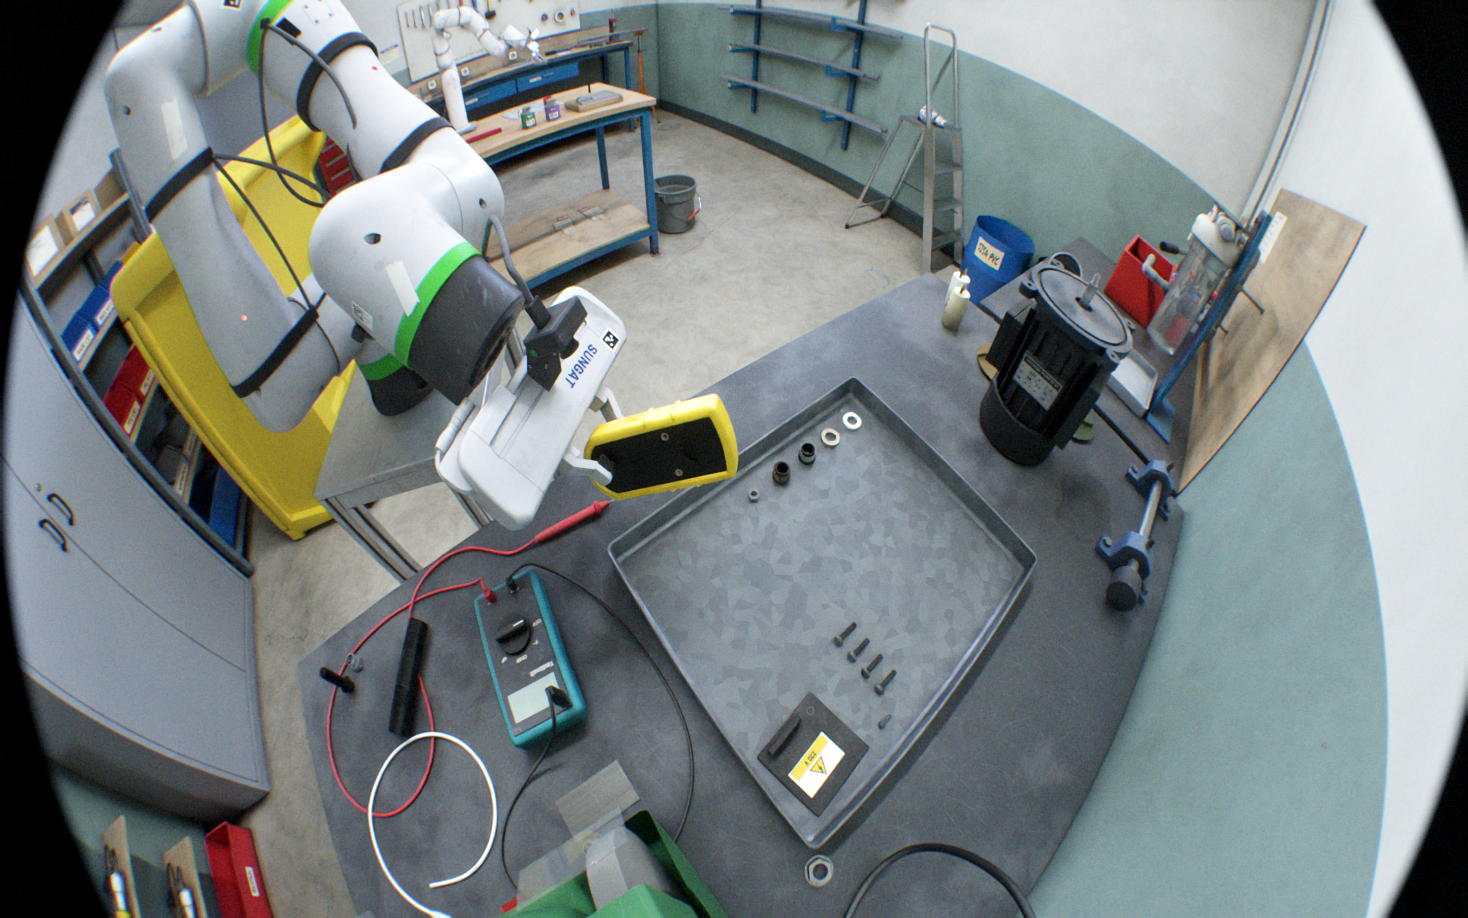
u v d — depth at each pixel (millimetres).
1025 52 1512
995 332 764
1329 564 148
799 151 3220
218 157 167
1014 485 566
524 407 316
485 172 342
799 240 2556
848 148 2834
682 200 2381
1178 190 1227
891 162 2615
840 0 2146
